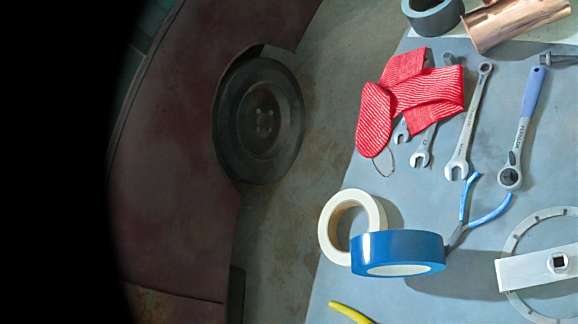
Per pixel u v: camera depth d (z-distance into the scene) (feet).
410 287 1.590
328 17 6.625
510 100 1.828
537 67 1.815
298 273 4.752
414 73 1.938
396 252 1.268
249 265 4.954
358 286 1.628
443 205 1.698
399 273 1.536
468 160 1.754
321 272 1.684
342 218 1.766
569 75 1.824
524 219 1.603
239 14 3.579
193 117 3.144
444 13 1.923
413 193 1.744
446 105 1.847
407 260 1.272
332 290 1.642
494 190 1.682
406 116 1.867
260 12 3.966
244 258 5.019
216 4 3.125
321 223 1.687
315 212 5.043
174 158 2.892
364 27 6.229
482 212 1.656
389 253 1.261
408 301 1.569
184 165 3.061
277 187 5.349
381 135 1.869
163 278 2.629
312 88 5.945
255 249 5.033
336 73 5.939
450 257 1.609
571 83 1.806
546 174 1.668
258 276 4.855
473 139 1.788
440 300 1.550
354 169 1.851
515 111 1.802
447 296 1.551
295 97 5.205
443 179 1.742
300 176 5.322
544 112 1.775
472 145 1.777
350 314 1.544
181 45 2.744
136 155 2.299
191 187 3.193
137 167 2.320
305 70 6.171
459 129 1.820
